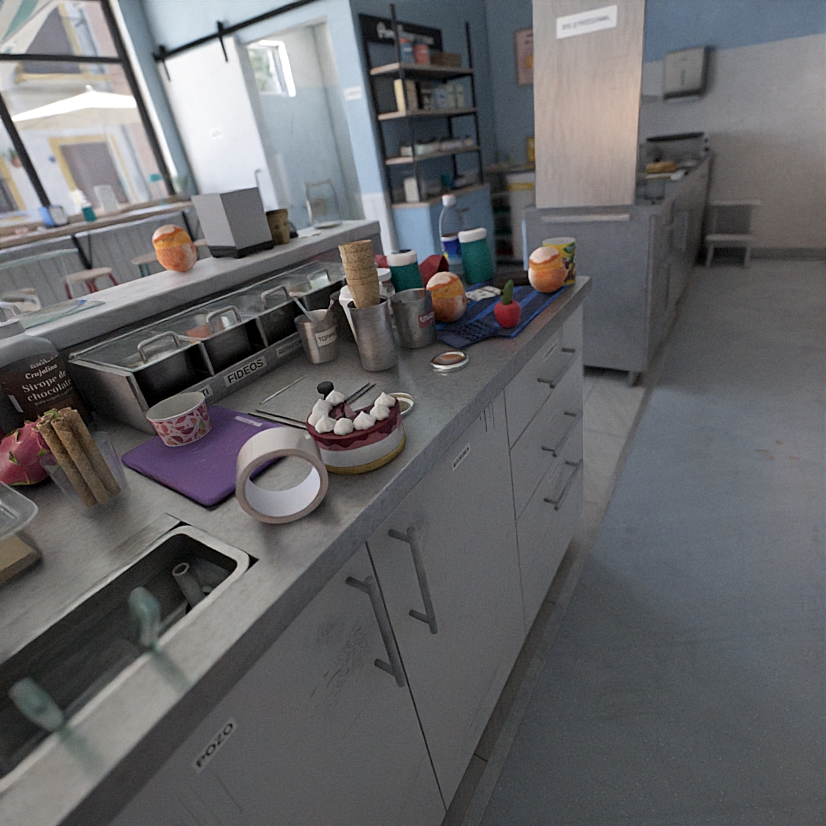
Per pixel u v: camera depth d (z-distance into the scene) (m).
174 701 0.360
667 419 2.163
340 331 1.057
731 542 1.516
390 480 0.571
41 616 0.446
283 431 0.523
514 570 1.062
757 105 3.693
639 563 1.490
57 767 0.326
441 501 0.732
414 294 0.952
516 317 0.923
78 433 0.550
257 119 3.708
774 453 1.867
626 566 1.487
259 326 0.874
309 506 0.529
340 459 0.581
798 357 2.521
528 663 1.253
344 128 5.633
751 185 3.948
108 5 3.677
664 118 4.035
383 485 0.564
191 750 0.404
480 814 0.979
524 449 1.015
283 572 0.462
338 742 0.584
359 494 0.554
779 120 3.669
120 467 0.589
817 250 3.924
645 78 3.972
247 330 0.928
